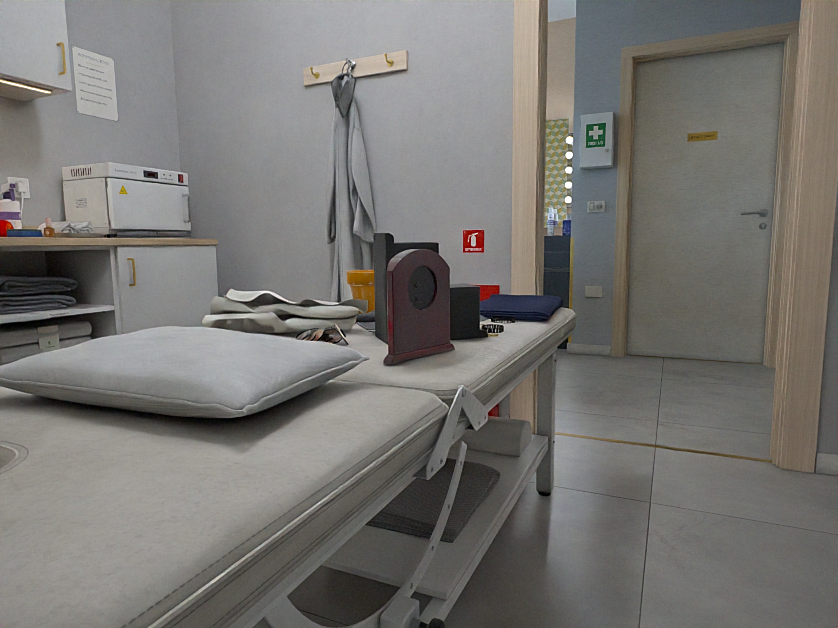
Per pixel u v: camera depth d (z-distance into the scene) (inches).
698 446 89.45
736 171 145.51
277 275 115.30
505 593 52.38
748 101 142.62
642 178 155.23
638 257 158.04
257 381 24.95
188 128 120.97
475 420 35.47
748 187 144.79
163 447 22.62
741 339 149.49
